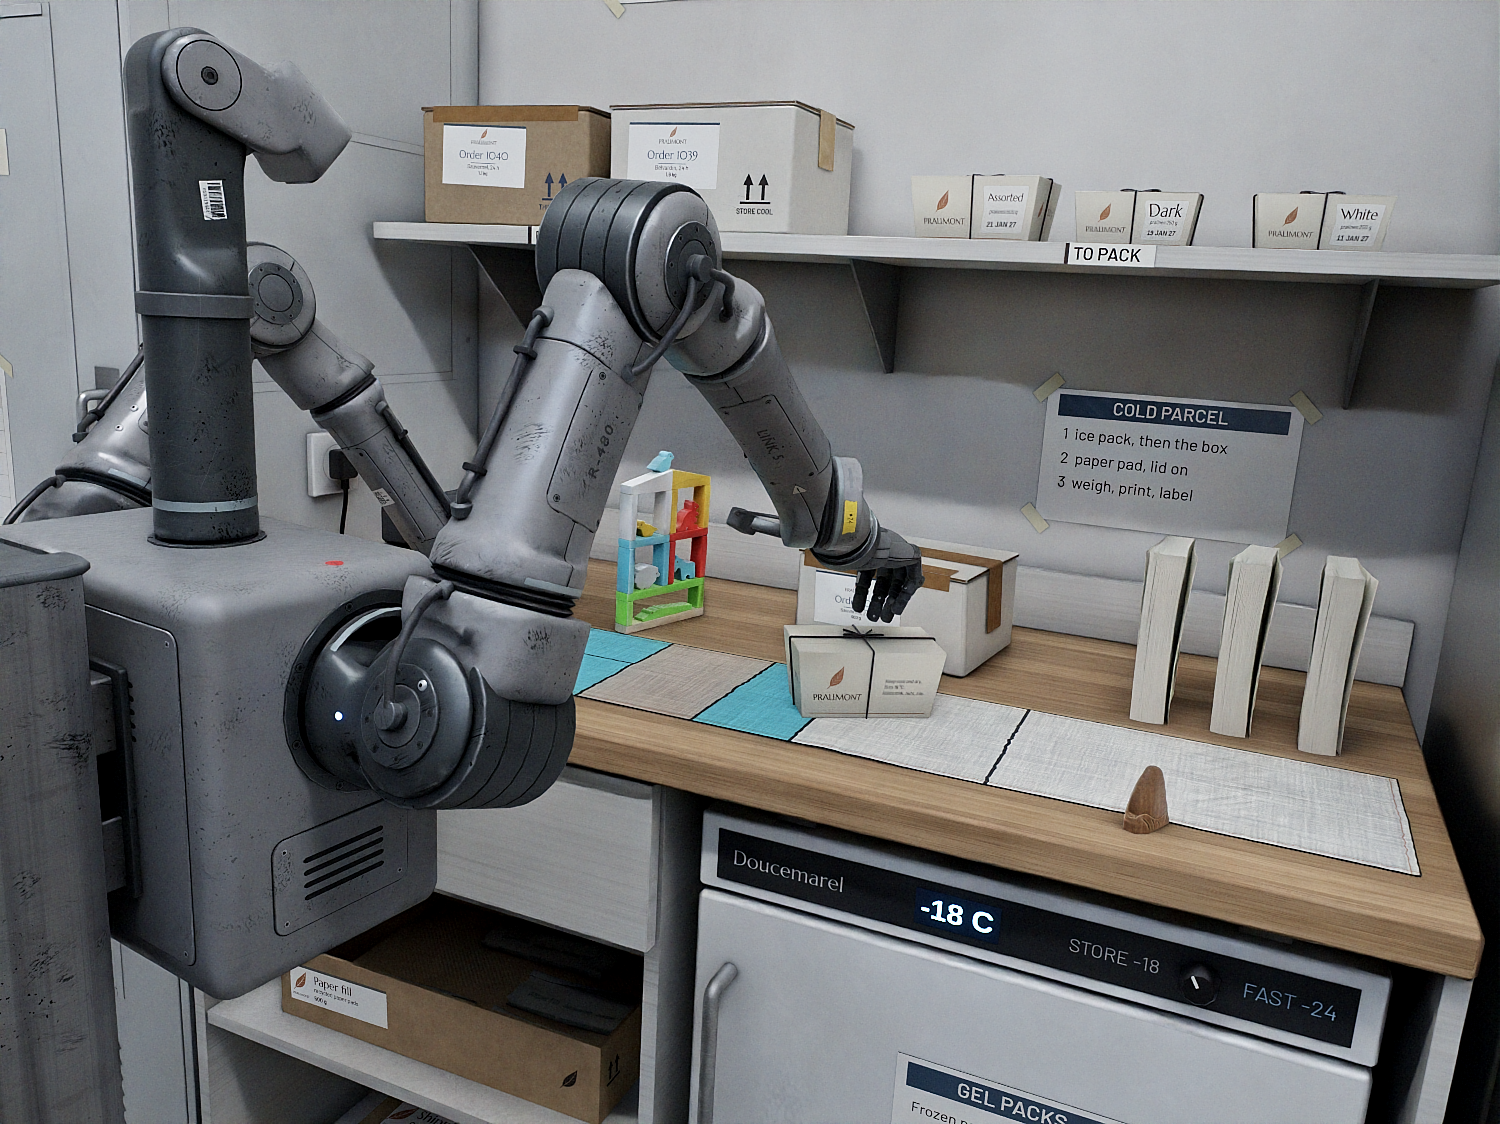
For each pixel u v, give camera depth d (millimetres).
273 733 650
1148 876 899
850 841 1045
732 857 1088
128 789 658
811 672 1139
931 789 1006
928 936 1020
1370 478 1356
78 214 1304
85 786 609
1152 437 1445
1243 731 1171
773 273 1612
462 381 1808
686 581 1479
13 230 1353
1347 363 1344
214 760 626
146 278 679
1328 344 1348
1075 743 1129
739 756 1056
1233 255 1139
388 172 1599
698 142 1383
